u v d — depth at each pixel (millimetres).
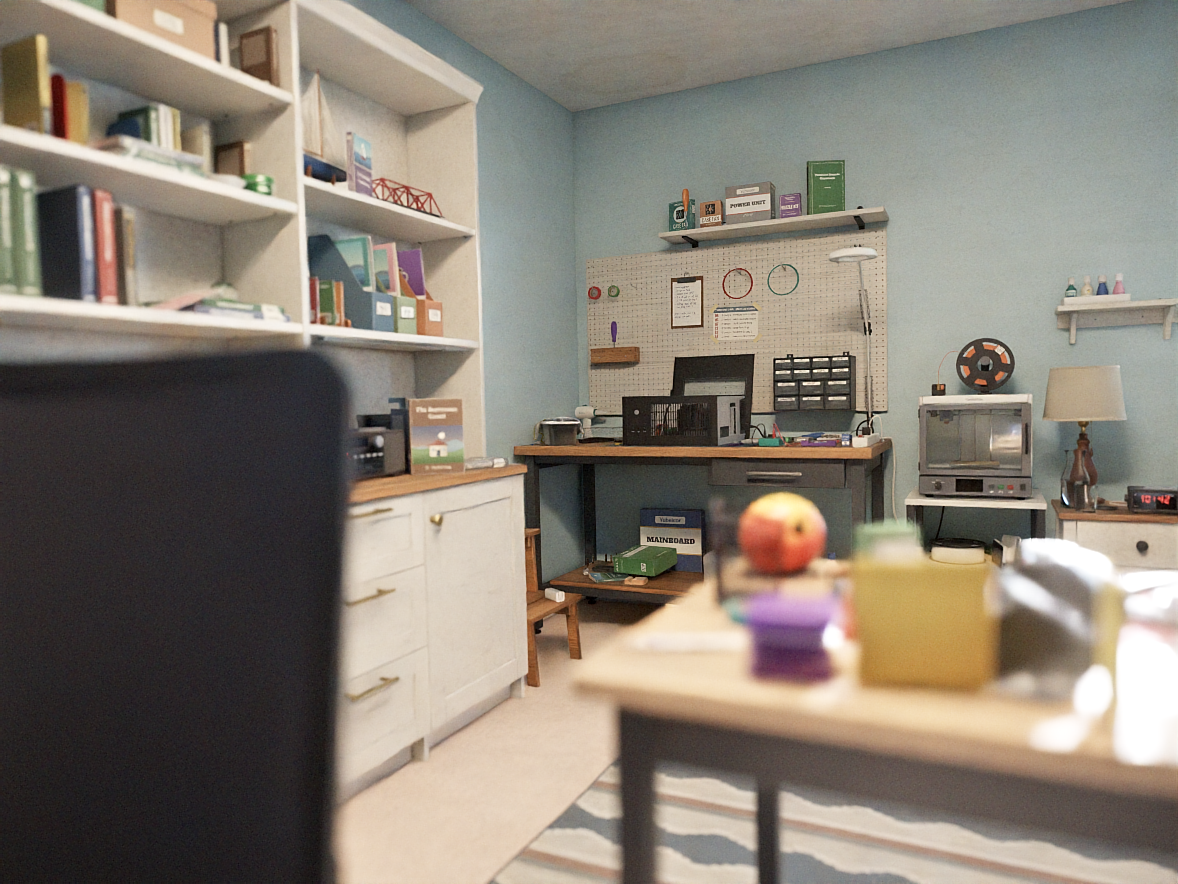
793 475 2979
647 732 794
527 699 2784
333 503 676
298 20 2144
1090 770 599
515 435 3588
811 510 1173
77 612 698
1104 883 1665
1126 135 3065
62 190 1633
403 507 2202
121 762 678
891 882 1687
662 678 765
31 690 687
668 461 3253
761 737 747
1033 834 652
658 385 3923
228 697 676
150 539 706
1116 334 3114
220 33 2019
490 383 3408
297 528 685
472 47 3287
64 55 1741
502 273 3491
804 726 691
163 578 700
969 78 3286
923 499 2987
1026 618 720
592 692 779
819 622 728
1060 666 711
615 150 3980
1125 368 3107
